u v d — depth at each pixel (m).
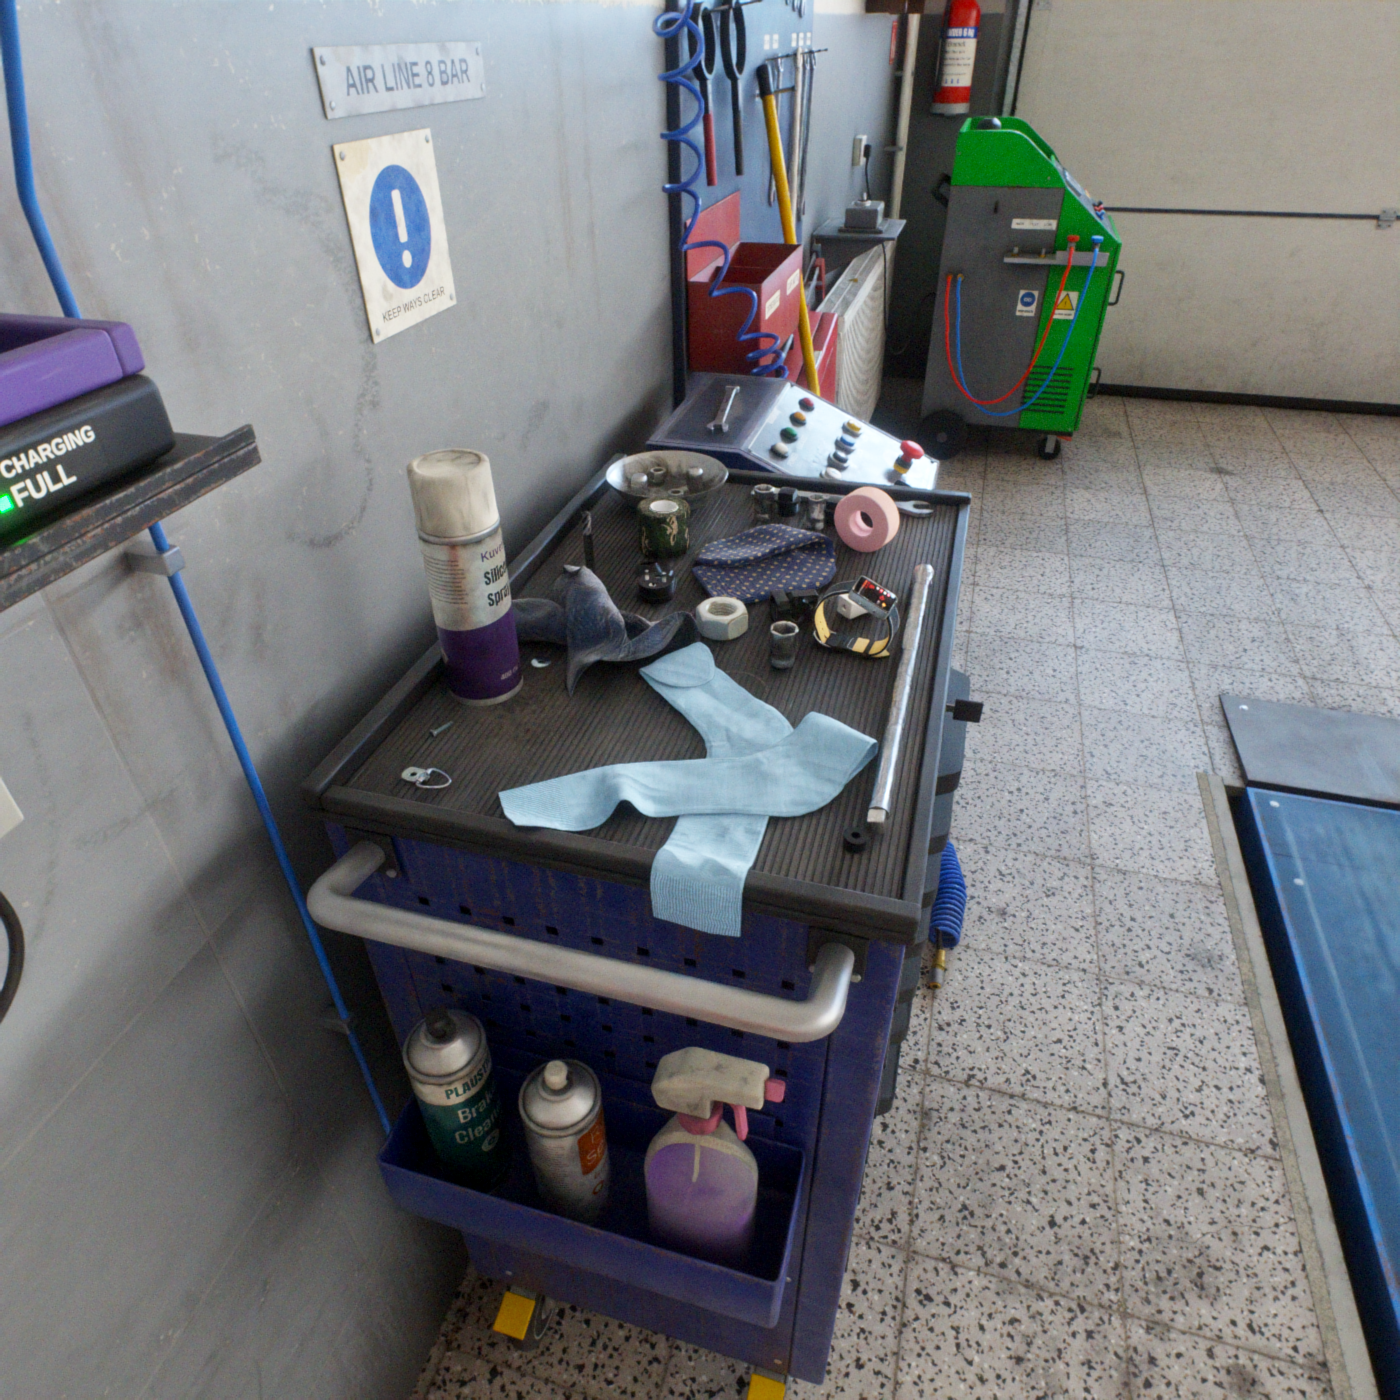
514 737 0.789
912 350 4.671
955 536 1.075
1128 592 2.953
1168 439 4.020
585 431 1.305
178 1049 0.720
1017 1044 1.655
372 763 0.763
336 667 0.837
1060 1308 1.316
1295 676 2.566
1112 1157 1.489
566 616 0.879
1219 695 2.494
